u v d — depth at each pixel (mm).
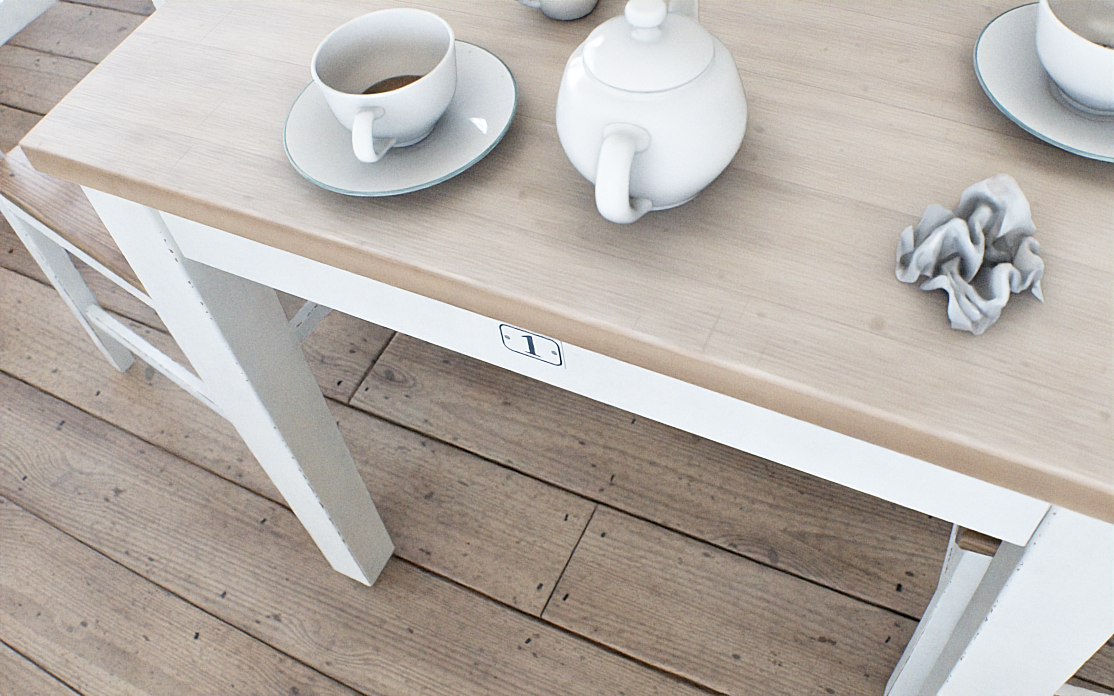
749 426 574
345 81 609
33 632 1272
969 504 534
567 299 530
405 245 566
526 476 1337
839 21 645
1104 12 570
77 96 696
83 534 1355
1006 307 496
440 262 556
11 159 1142
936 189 548
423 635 1218
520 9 689
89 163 649
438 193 588
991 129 572
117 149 652
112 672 1228
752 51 635
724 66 508
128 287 1074
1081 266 506
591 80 507
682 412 596
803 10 656
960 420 461
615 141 487
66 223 1058
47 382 1527
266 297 865
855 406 474
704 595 1209
